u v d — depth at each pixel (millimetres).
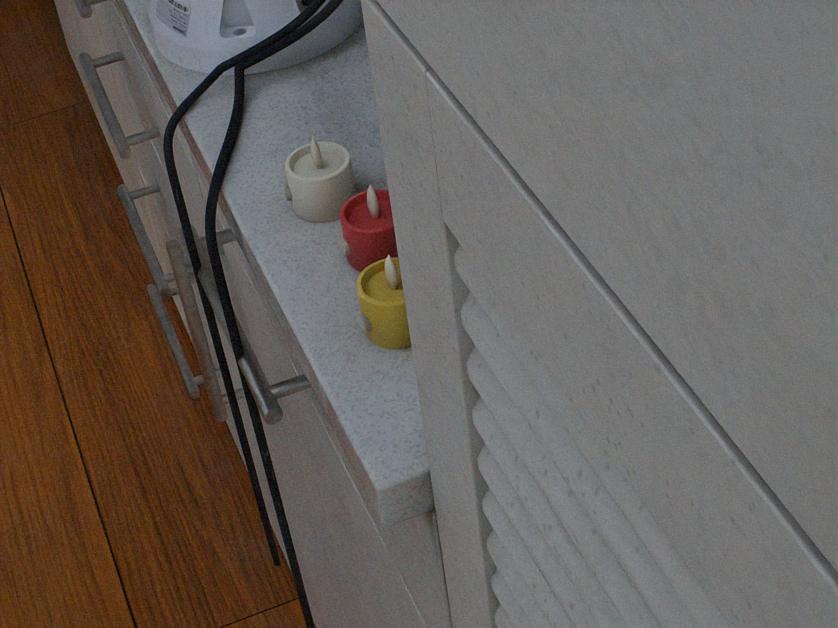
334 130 873
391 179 540
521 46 361
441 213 489
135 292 2142
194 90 910
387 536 844
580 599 508
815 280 257
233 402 1036
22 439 1935
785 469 295
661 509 376
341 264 778
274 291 769
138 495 1838
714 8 259
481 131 423
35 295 2162
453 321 523
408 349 723
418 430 681
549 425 468
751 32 249
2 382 2025
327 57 937
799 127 244
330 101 898
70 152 2440
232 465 1860
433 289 534
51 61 2676
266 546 1754
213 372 1245
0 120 2542
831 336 258
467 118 429
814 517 289
